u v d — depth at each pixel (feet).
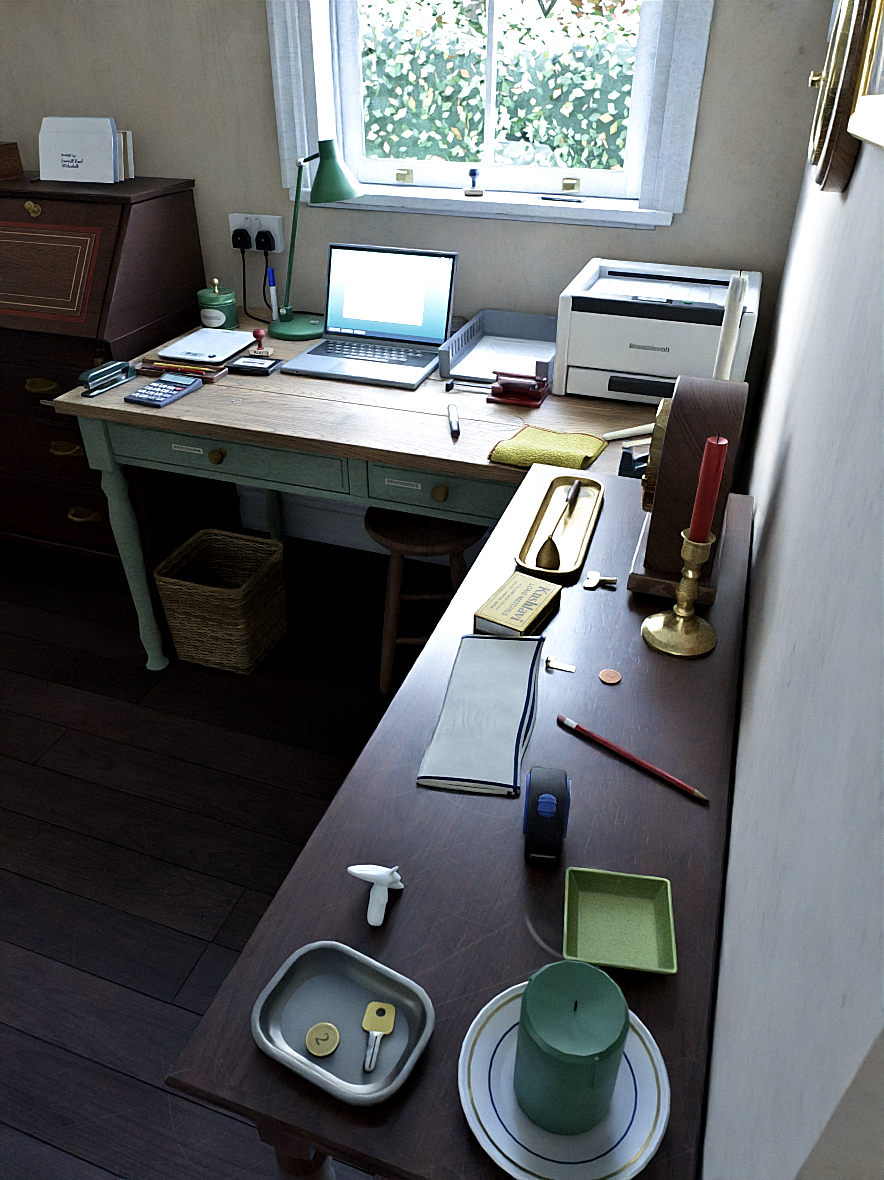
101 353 6.814
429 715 2.924
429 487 5.336
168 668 7.247
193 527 8.364
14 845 5.665
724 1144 1.582
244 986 2.091
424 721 2.899
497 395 5.824
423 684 3.062
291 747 6.462
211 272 7.819
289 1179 2.327
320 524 8.907
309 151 6.925
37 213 6.877
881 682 1.128
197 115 7.067
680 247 6.394
